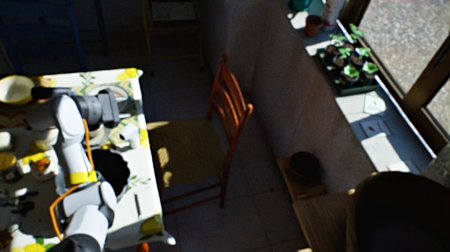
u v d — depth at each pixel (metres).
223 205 2.318
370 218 0.900
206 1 2.927
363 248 0.823
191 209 2.318
